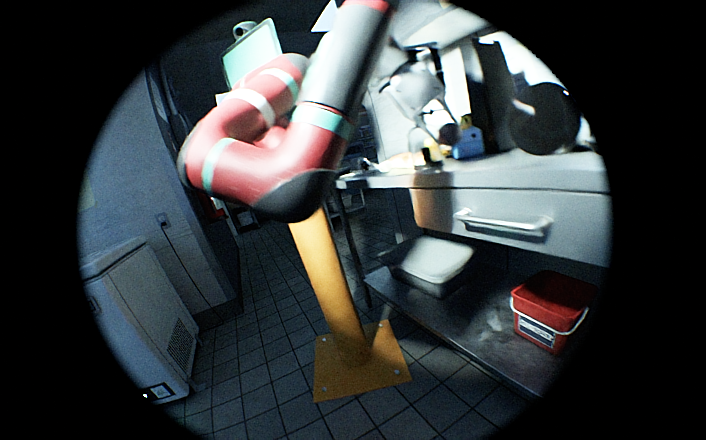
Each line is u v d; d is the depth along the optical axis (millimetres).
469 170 436
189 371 1103
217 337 1499
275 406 912
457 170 463
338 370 1027
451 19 662
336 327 951
